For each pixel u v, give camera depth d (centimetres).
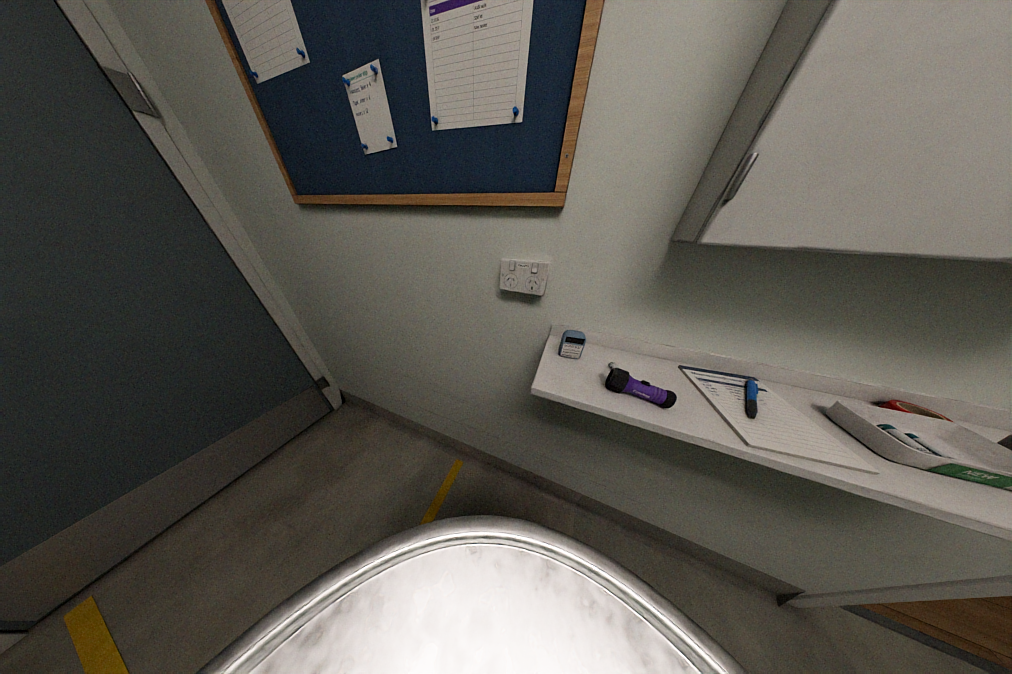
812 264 30.1
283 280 91.2
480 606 20.2
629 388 33.0
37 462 57.8
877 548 49.5
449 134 38.1
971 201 18.0
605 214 36.3
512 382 68.5
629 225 35.8
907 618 70.6
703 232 25.7
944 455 25.6
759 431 28.5
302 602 18.5
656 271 37.7
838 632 67.6
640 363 43.0
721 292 35.8
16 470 55.7
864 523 47.5
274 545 80.6
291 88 44.8
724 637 65.9
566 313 48.6
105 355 63.0
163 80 58.5
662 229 34.4
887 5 15.4
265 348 97.4
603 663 17.8
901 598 53.3
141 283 65.5
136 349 67.4
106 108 55.1
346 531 85.0
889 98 17.1
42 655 59.2
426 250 54.4
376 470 106.0
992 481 23.0
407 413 115.4
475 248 48.9
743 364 39.5
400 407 114.7
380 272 65.3
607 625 19.5
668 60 25.9
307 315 99.9
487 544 24.1
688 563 80.3
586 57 27.2
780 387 37.8
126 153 58.8
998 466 24.8
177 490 82.8
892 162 18.4
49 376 56.6
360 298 76.4
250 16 40.4
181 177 67.0
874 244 21.0
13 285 50.5
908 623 69.6
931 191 18.4
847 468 24.8
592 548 22.4
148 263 65.7
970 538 40.8
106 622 64.3
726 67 24.7
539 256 44.2
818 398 35.6
